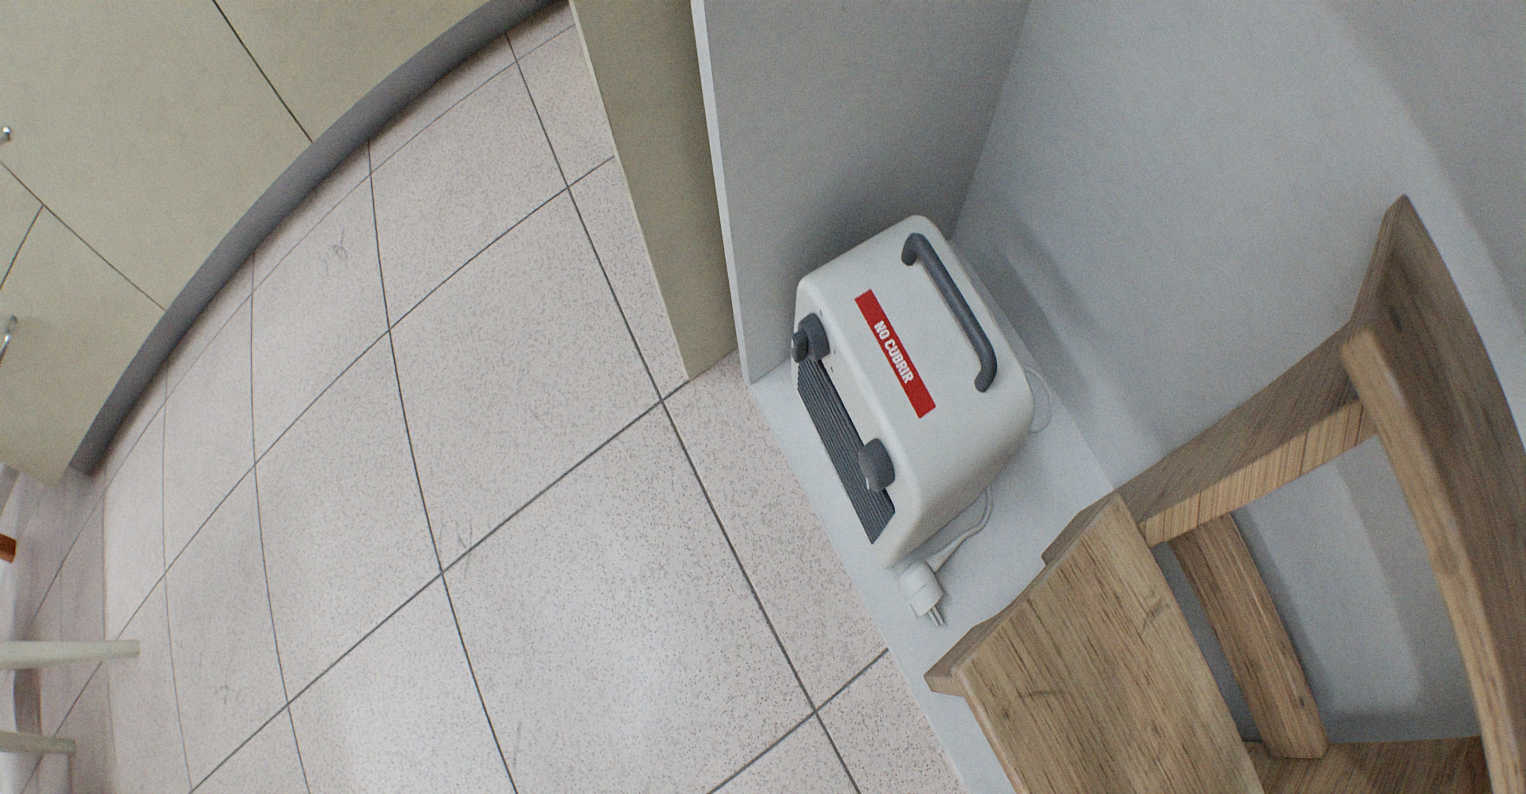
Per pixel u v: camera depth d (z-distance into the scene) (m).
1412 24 0.122
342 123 0.728
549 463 0.590
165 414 0.622
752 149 0.333
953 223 0.624
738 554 0.558
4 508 0.536
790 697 0.513
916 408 0.364
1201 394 0.386
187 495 0.573
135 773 0.412
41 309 0.332
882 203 0.486
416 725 0.494
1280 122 0.230
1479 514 0.095
